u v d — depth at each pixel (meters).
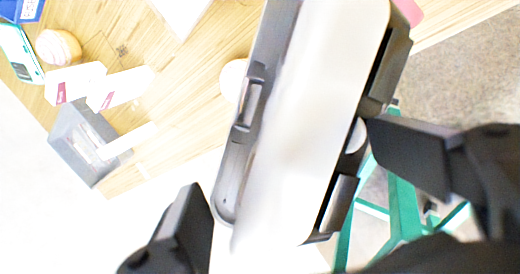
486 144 0.053
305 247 1.466
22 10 0.412
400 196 0.475
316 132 0.078
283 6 0.094
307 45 0.064
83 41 0.433
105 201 0.749
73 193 0.694
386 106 0.948
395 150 0.086
